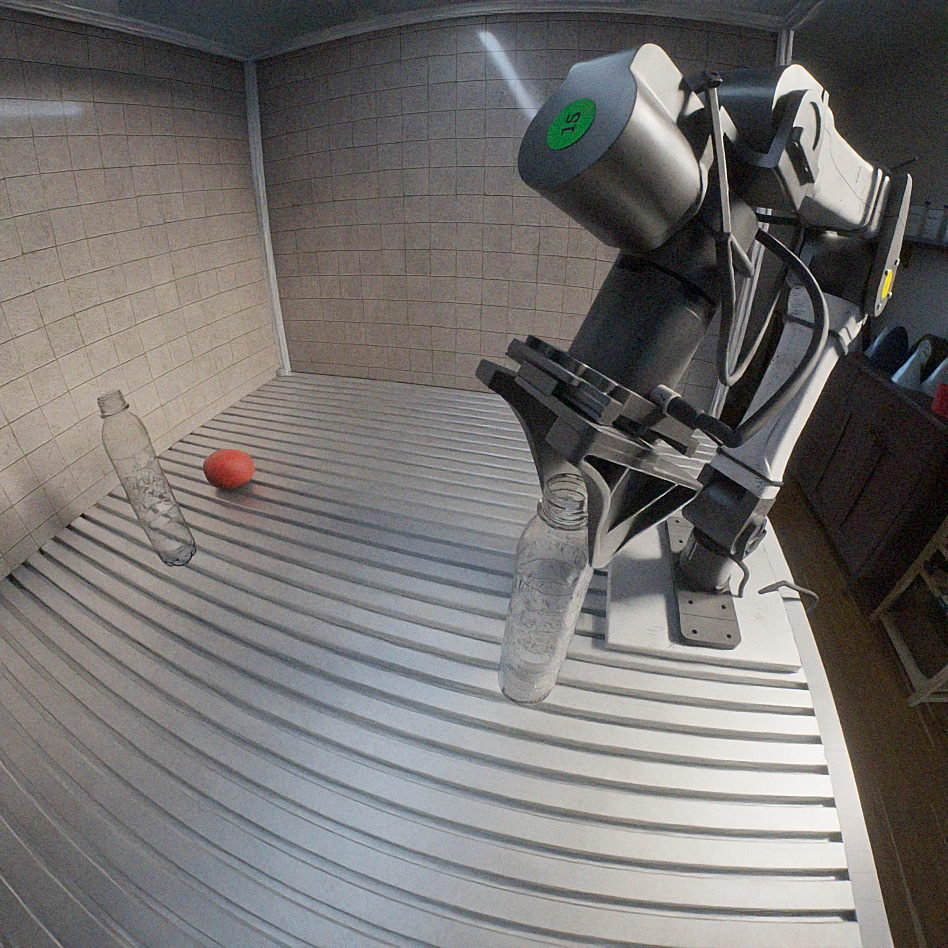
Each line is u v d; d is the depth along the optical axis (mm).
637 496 209
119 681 333
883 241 224
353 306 894
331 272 864
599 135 112
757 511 340
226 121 645
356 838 254
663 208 130
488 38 535
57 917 151
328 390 929
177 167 583
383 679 369
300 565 504
